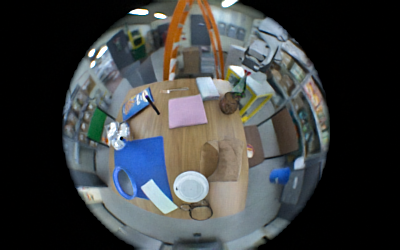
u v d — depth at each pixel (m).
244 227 0.411
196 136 0.338
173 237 0.368
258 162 0.540
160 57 2.292
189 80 0.471
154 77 1.129
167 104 0.399
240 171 0.281
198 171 0.287
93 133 0.315
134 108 0.354
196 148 0.320
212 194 0.250
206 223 0.596
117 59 0.980
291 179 0.405
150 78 1.005
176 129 0.349
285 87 0.757
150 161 0.293
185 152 0.314
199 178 0.175
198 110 0.373
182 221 0.614
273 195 0.630
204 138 0.335
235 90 0.335
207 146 0.314
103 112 0.449
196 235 0.400
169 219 0.615
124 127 0.265
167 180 0.268
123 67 1.446
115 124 0.223
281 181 0.500
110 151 0.296
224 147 0.307
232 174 0.261
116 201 0.534
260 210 0.551
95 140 0.343
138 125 0.357
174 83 0.462
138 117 0.374
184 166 0.294
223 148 0.308
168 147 0.321
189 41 2.026
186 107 0.380
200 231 0.502
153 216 0.601
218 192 0.252
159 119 0.368
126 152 0.300
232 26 0.914
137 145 0.316
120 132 0.244
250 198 0.725
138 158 0.295
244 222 0.494
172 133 0.343
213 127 0.353
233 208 0.212
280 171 0.630
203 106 0.388
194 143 0.328
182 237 0.394
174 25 0.232
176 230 0.496
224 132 0.344
